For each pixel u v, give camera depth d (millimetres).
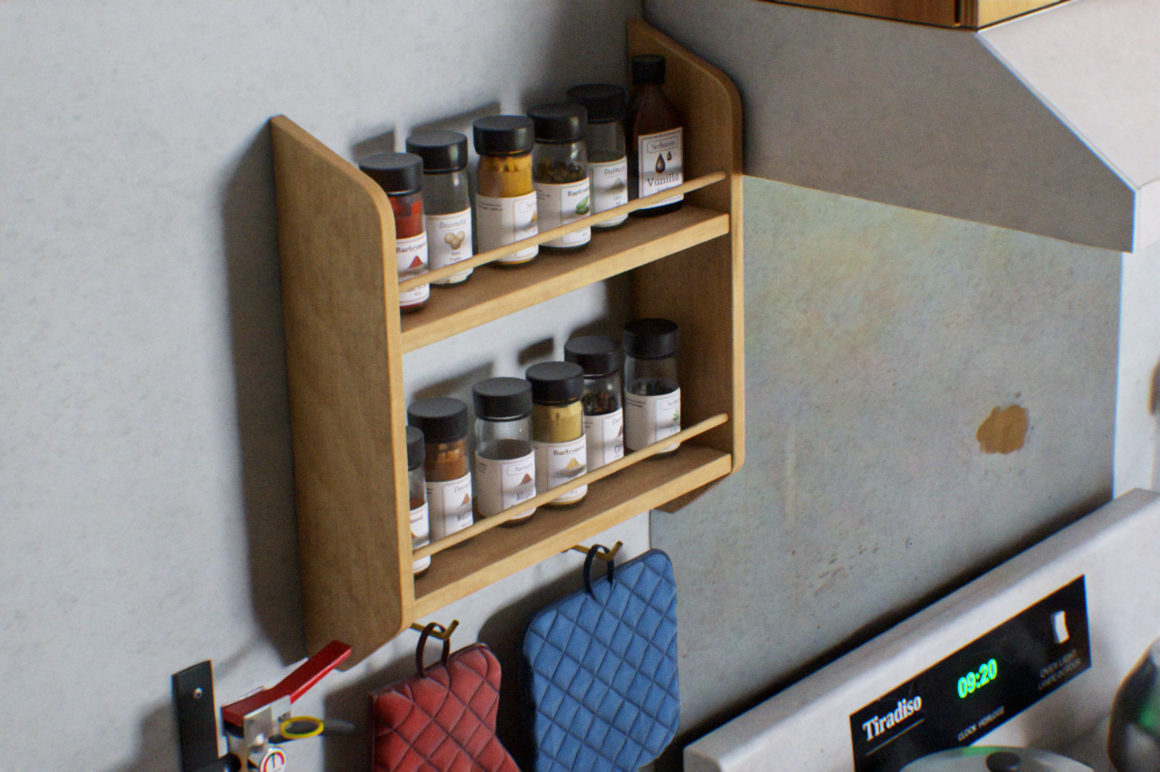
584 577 2194
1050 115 1928
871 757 2489
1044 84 1947
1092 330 2805
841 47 2036
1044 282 2712
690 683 2394
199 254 1859
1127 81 1999
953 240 2570
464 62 2018
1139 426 2929
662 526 2316
